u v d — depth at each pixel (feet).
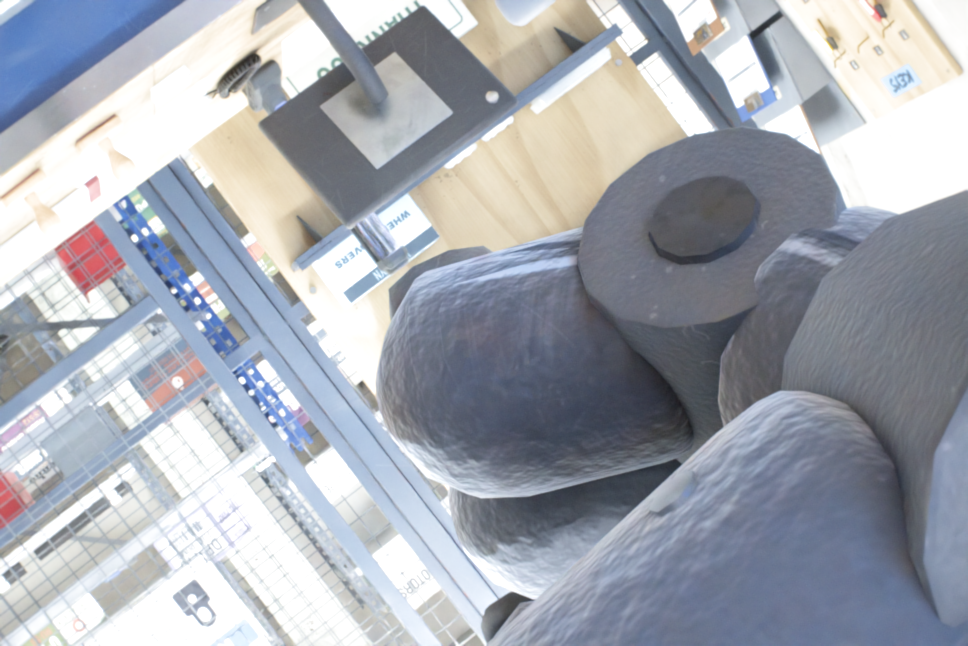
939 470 0.184
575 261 0.345
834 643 0.188
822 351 0.228
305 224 12.561
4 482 12.028
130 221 12.722
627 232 0.342
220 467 19.688
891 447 0.196
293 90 12.563
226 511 13.014
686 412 0.343
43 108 6.605
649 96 13.207
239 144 12.639
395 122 7.290
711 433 0.344
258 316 12.605
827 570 0.191
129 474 18.793
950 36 10.376
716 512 0.203
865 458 0.196
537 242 0.360
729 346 0.322
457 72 7.372
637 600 0.201
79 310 19.622
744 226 0.328
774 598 0.192
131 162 6.945
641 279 0.332
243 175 12.627
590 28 13.168
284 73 8.959
